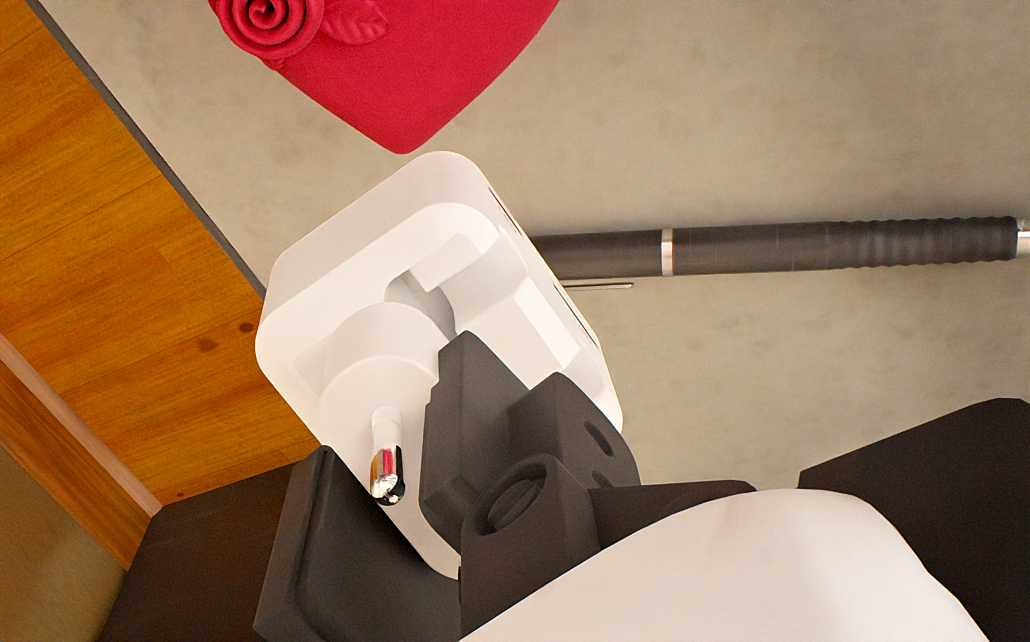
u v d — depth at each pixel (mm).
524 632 90
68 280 1497
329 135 277
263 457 1627
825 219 260
